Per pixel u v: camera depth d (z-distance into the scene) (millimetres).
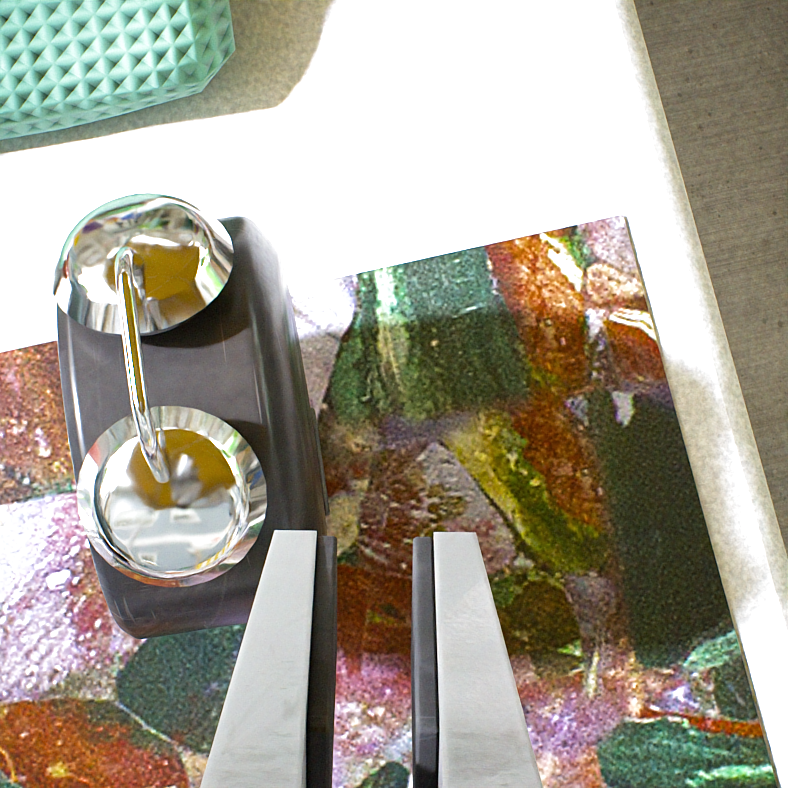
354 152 645
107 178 641
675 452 628
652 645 616
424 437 626
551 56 654
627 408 630
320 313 633
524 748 188
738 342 1407
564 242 640
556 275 638
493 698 194
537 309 635
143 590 524
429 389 629
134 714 607
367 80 650
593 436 628
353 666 612
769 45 1451
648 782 608
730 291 1414
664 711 612
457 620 206
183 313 502
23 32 616
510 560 619
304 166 644
